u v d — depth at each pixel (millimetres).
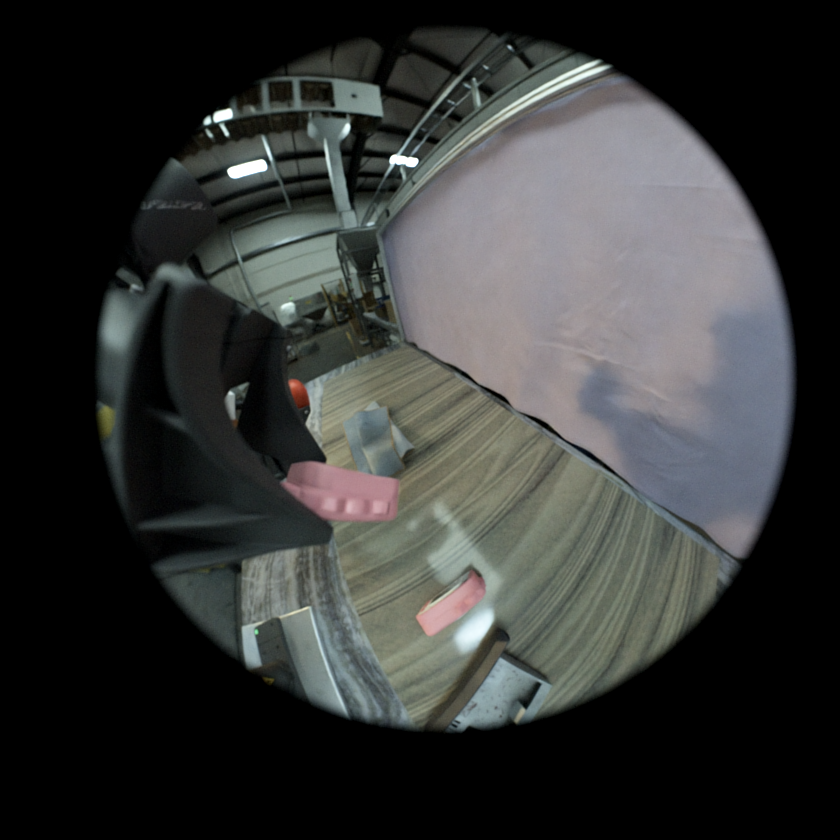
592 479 235
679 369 107
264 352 78
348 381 691
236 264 3943
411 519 245
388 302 2019
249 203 2795
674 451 120
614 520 160
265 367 79
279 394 86
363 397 576
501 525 217
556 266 208
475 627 95
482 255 317
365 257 2514
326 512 57
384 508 79
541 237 197
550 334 279
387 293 3801
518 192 176
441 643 79
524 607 106
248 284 4621
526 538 190
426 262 500
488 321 406
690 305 77
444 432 409
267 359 80
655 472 149
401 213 452
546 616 87
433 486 297
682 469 106
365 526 233
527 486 264
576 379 266
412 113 1982
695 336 80
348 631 81
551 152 103
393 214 453
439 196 303
